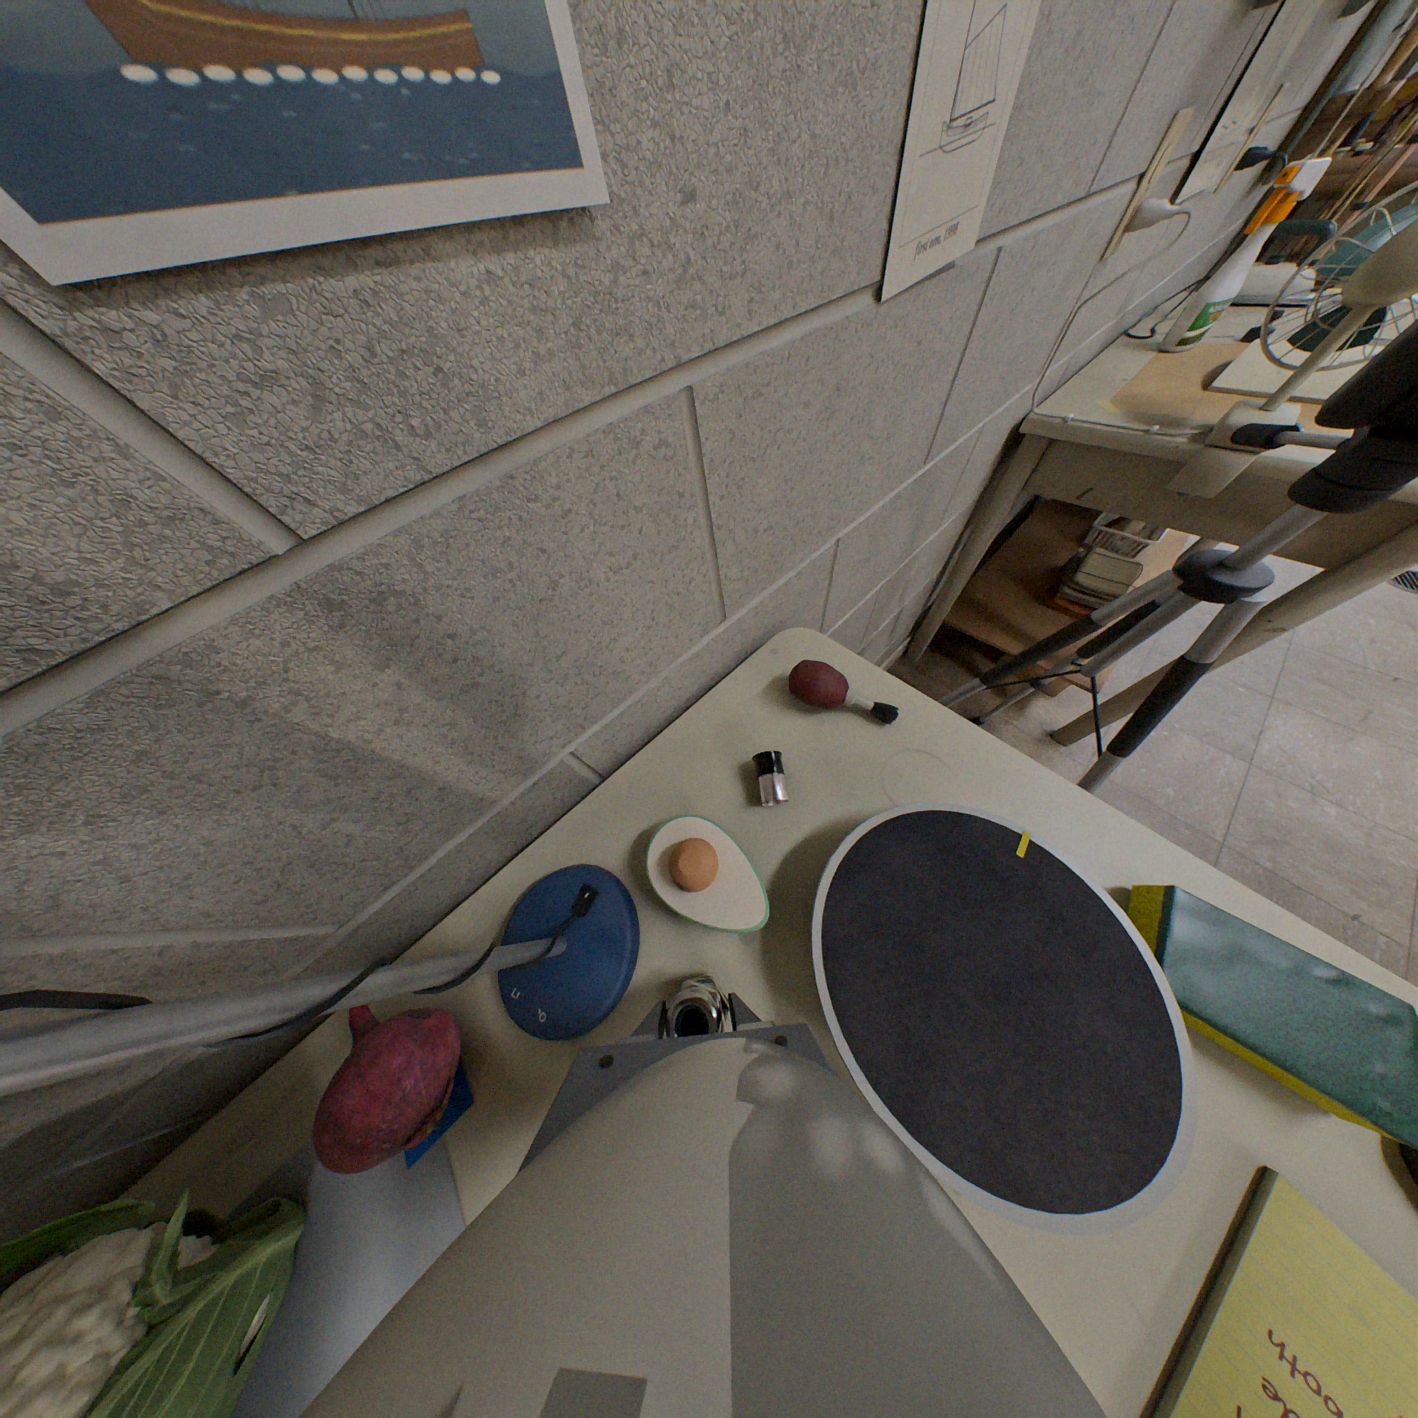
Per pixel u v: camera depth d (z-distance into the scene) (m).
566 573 0.202
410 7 0.079
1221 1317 0.139
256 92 0.074
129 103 0.066
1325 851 0.756
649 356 0.164
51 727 0.106
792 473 0.286
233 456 0.102
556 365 0.142
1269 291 0.728
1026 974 0.186
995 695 1.103
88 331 0.078
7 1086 0.060
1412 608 1.041
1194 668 0.375
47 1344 0.125
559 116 0.102
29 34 0.059
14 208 0.065
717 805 0.308
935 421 0.405
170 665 0.116
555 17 0.092
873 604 0.670
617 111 0.112
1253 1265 0.144
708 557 0.282
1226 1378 0.132
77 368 0.080
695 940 0.254
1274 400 0.436
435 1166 0.205
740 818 0.299
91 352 0.079
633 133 0.118
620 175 0.122
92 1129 0.195
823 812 0.291
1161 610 0.390
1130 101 0.299
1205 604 1.167
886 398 0.313
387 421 0.119
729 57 0.122
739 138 0.137
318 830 0.186
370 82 0.081
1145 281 0.683
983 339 0.369
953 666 1.186
